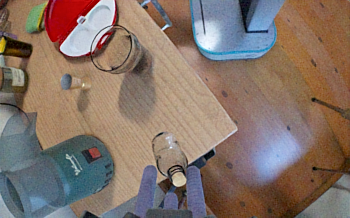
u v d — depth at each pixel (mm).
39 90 570
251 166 1324
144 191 189
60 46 519
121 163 511
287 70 1256
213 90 1365
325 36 1170
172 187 1123
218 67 1354
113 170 517
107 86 513
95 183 427
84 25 498
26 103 588
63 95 546
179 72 475
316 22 1181
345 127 1154
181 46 1399
